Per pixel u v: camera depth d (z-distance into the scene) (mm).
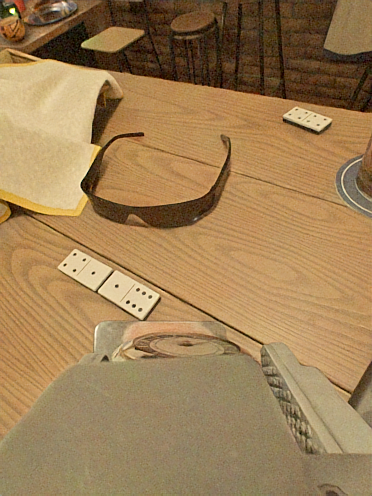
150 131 391
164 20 2385
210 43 2305
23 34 1513
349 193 276
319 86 2087
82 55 2582
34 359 232
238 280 244
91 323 243
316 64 1999
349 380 190
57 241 302
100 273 260
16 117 279
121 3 2492
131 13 2504
